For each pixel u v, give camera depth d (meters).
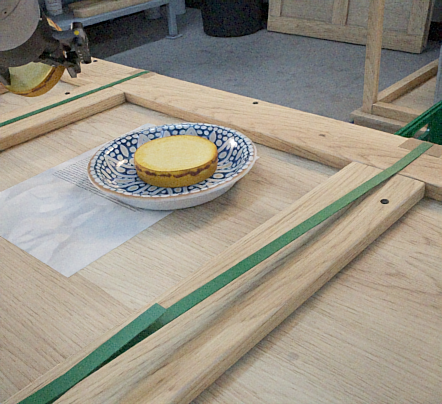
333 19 3.134
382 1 1.791
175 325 0.430
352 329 0.439
